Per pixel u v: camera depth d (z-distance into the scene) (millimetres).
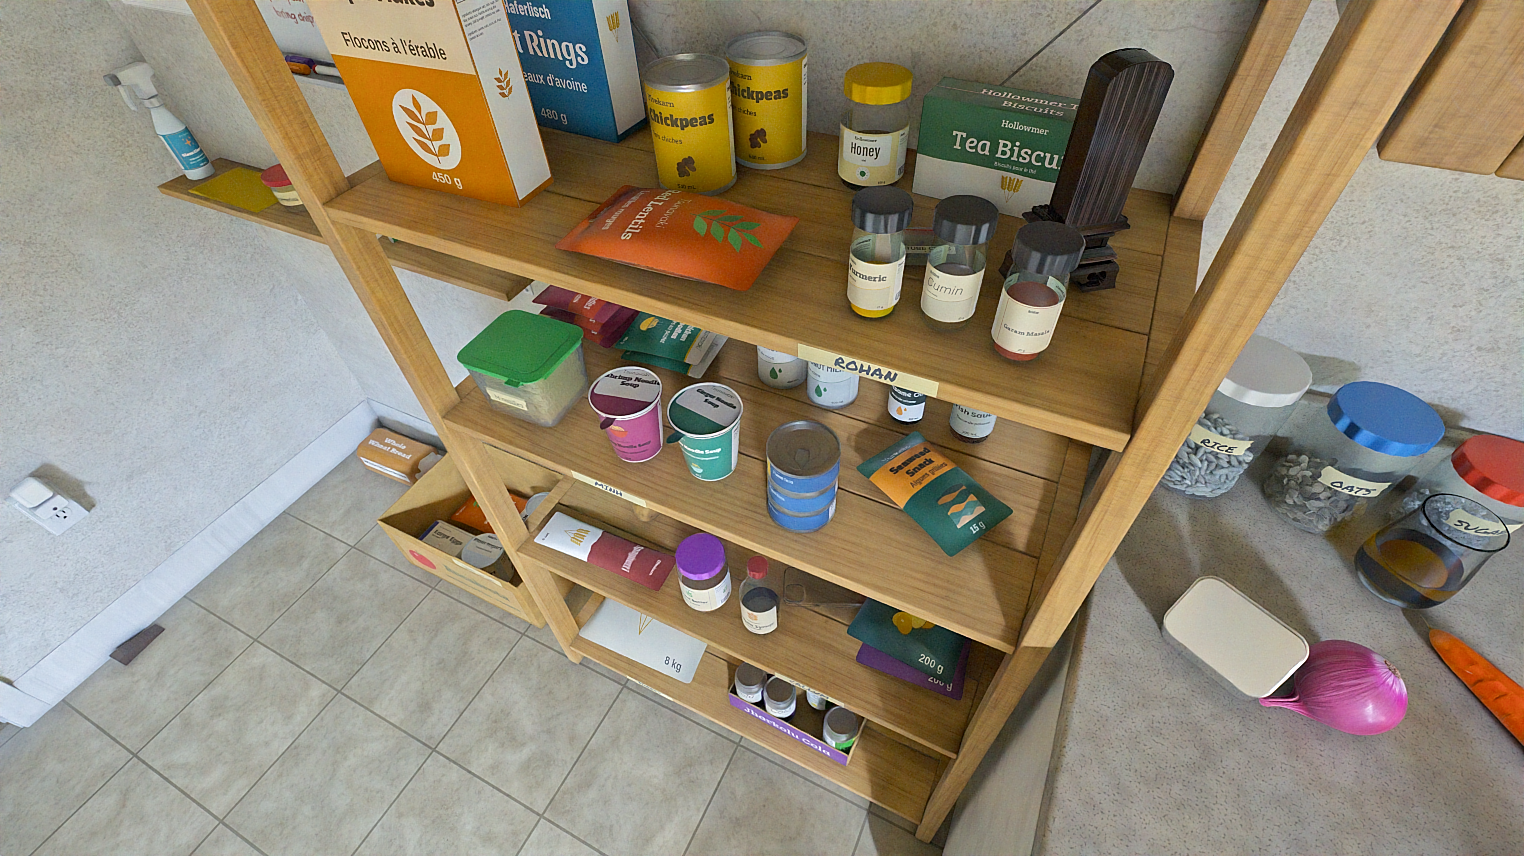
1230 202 699
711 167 709
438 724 1544
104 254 1441
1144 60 458
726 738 1502
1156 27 629
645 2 834
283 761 1500
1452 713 620
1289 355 702
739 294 607
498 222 707
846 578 793
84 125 1351
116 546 1629
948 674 987
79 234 1395
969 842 967
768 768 1457
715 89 658
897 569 799
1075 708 635
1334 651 591
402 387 1956
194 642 1703
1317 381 783
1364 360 745
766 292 608
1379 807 571
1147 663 661
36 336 1383
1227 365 409
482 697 1583
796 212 701
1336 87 301
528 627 1700
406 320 892
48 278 1373
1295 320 749
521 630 1695
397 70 661
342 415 2070
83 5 1299
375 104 704
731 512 863
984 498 822
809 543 827
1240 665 619
